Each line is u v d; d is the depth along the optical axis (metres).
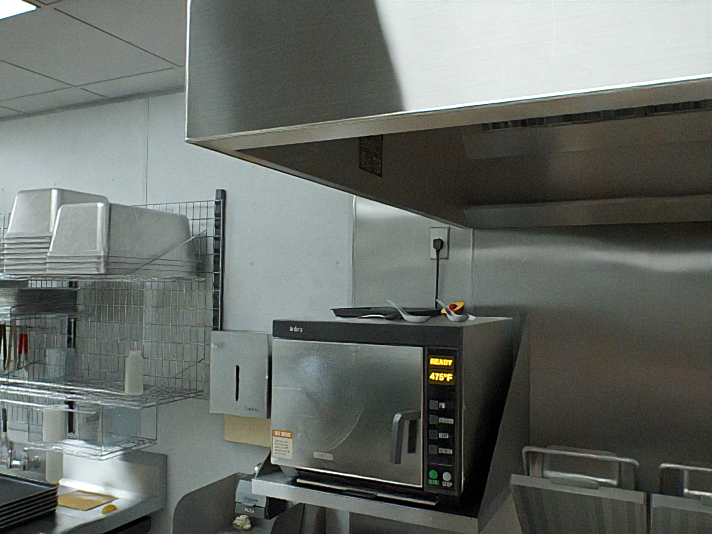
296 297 2.489
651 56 0.656
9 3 1.966
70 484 2.912
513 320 2.106
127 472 2.779
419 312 1.907
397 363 1.565
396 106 0.784
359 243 2.373
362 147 1.410
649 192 1.913
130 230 2.309
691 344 1.871
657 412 1.904
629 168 1.940
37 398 3.072
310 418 1.670
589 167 1.992
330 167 1.265
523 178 2.083
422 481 1.529
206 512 2.398
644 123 1.873
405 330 1.559
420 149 1.750
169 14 2.051
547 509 1.443
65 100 3.022
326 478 1.687
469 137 2.101
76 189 3.069
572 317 2.023
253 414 2.420
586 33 0.686
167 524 2.737
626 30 0.668
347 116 0.814
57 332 3.091
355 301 2.371
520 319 2.093
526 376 2.023
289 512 2.161
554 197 2.037
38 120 3.212
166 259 2.442
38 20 2.110
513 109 0.741
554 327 2.047
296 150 1.148
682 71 0.643
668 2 0.651
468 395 1.567
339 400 1.633
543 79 0.705
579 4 0.691
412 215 2.282
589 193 1.989
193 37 0.934
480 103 0.735
